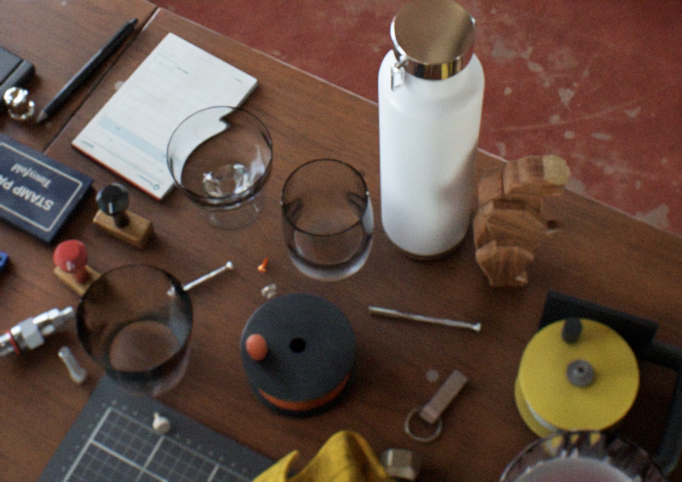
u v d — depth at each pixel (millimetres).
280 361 865
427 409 866
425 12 770
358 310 929
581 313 871
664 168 2047
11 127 1065
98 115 1058
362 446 837
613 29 2249
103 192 941
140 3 1147
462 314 920
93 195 1014
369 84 2212
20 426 884
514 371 886
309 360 864
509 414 864
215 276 957
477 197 986
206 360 911
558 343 848
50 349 925
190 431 871
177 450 862
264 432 870
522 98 2166
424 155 816
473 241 960
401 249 948
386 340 911
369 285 942
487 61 2225
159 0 2379
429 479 837
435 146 806
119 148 1034
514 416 863
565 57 2217
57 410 891
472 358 895
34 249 984
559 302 870
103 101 1077
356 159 1019
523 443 848
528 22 2276
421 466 844
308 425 871
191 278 958
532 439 850
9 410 893
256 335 859
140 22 1132
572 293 923
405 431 862
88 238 988
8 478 857
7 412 892
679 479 818
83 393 899
